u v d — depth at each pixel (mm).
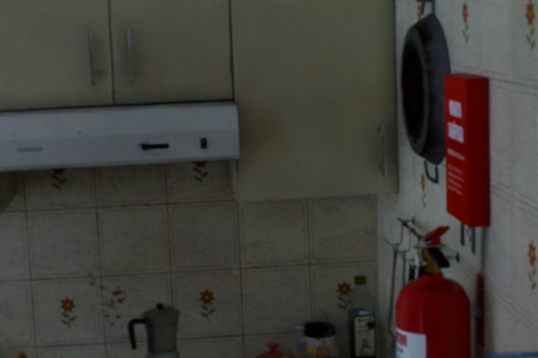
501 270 2061
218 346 3287
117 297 3236
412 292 2156
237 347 3293
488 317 2160
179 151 2717
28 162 2682
